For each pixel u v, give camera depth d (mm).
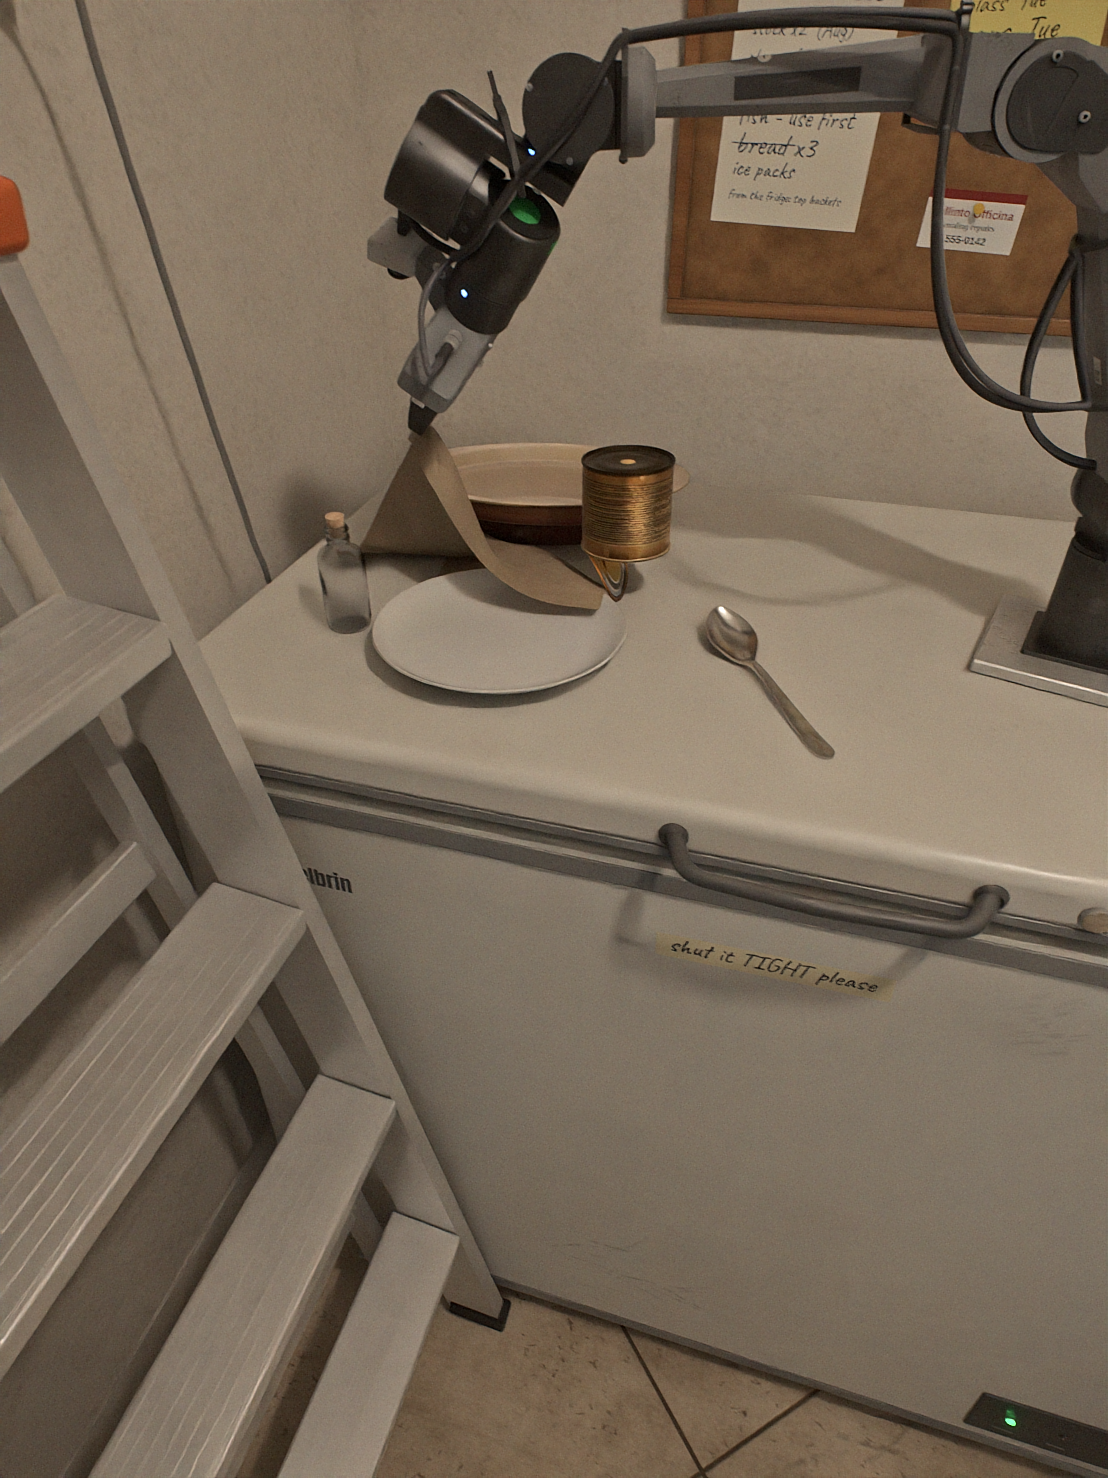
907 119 588
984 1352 883
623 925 690
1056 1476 1003
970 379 565
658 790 619
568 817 638
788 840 594
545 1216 986
